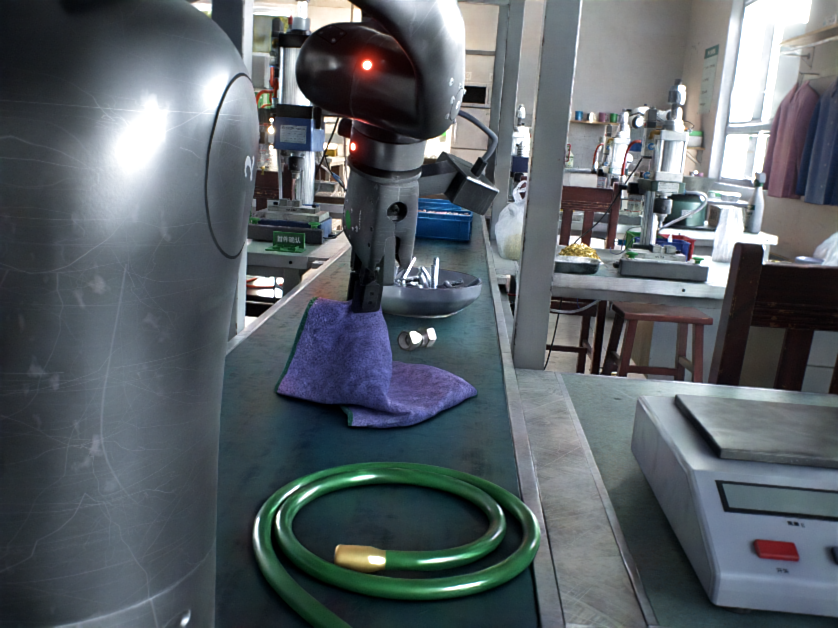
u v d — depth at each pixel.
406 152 0.784
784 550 0.535
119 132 0.177
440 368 1.077
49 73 0.175
